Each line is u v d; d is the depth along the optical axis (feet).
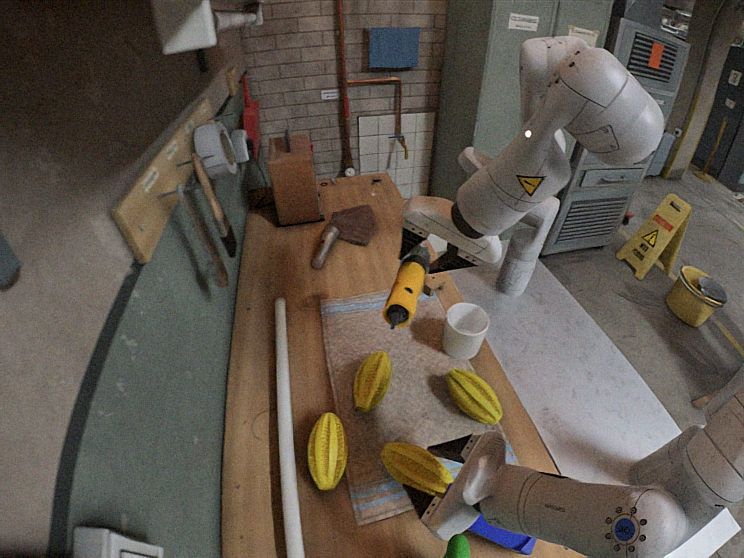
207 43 0.671
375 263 3.113
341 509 1.625
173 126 1.852
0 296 0.574
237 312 2.670
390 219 3.677
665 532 0.574
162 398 1.320
